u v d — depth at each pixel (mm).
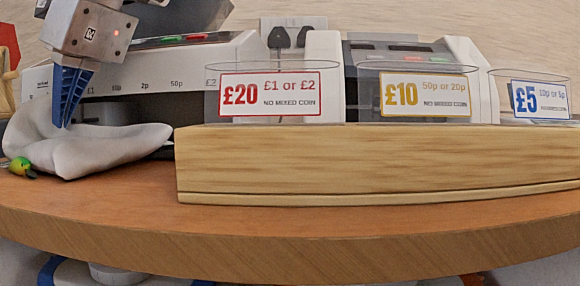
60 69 315
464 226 175
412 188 225
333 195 229
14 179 277
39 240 188
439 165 222
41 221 186
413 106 245
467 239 170
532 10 744
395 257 173
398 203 226
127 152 356
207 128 231
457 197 223
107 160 329
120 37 354
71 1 281
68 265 443
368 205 228
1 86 574
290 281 178
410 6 772
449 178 222
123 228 182
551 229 166
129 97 533
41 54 840
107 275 406
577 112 757
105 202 228
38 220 186
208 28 624
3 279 353
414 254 172
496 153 219
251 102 253
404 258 173
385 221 195
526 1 744
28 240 189
